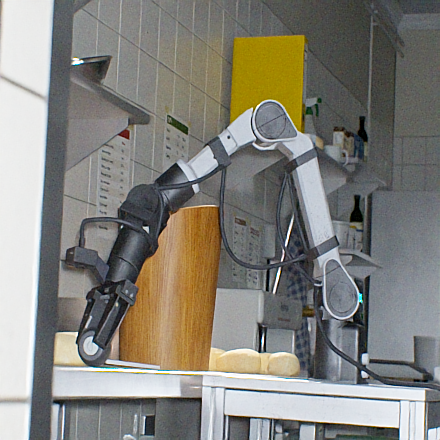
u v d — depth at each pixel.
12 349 0.884
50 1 0.934
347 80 6.265
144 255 1.996
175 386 1.911
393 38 7.401
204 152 2.029
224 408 1.954
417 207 6.615
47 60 0.930
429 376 5.473
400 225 6.639
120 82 3.538
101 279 1.971
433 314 6.527
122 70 3.551
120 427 3.569
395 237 6.642
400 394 1.853
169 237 2.563
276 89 4.363
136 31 3.645
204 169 2.027
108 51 3.456
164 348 2.556
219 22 4.356
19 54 0.888
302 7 5.425
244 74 4.411
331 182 5.091
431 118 7.345
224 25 4.408
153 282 2.563
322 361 2.024
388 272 6.637
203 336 2.603
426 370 5.661
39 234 0.918
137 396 1.768
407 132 7.389
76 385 1.575
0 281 0.866
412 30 7.440
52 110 0.935
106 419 3.473
